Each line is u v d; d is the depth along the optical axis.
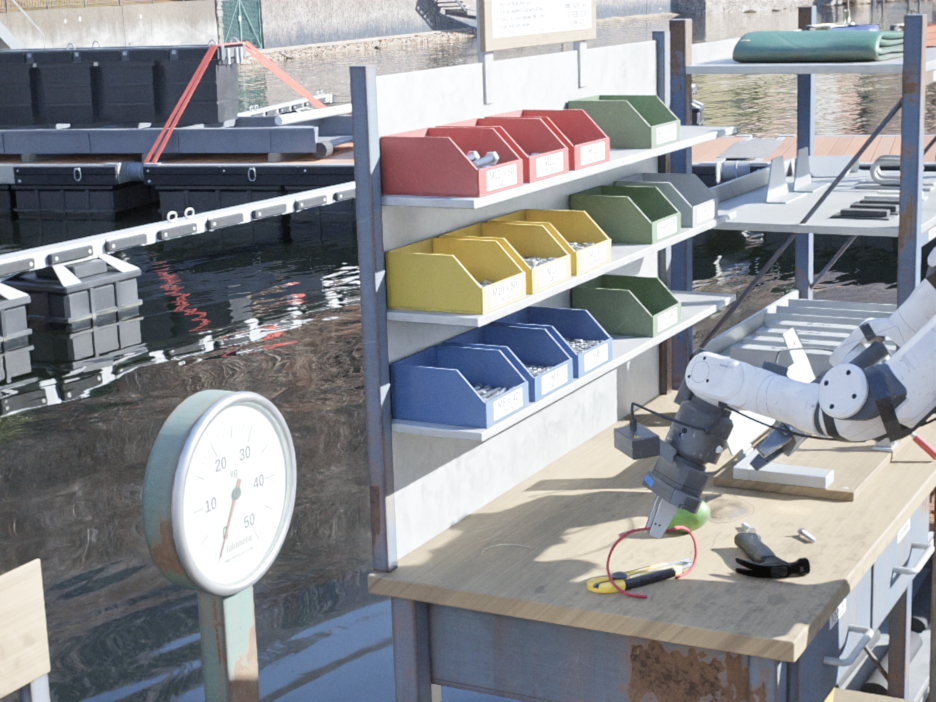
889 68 3.431
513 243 2.848
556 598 2.521
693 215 3.322
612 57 3.341
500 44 2.861
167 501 2.110
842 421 2.317
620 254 3.042
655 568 2.595
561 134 2.794
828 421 2.333
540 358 2.871
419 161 2.531
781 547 2.709
